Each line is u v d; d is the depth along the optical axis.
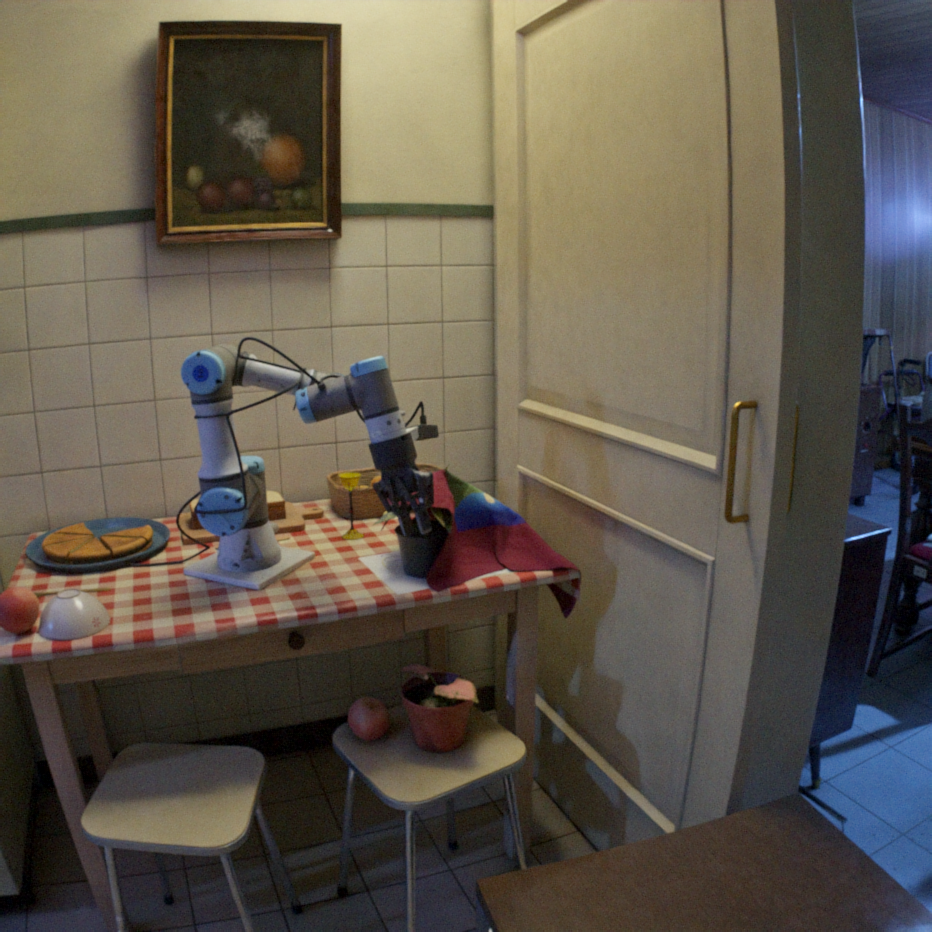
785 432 1.088
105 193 1.632
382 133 1.852
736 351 1.142
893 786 1.805
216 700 2.009
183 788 1.249
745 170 1.063
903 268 4.935
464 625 2.256
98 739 1.764
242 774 1.303
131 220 1.666
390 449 1.274
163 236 1.690
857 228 1.142
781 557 1.143
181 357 1.790
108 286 1.685
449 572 1.451
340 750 1.397
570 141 1.512
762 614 1.154
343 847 1.518
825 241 1.118
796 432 1.140
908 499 2.258
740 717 1.203
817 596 1.283
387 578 1.441
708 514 1.248
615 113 1.353
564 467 1.687
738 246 1.105
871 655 2.556
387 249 1.926
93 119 1.577
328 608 1.310
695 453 1.273
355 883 1.602
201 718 2.003
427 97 1.872
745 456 1.150
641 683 1.486
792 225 1.015
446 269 1.998
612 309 1.455
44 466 1.713
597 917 0.980
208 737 2.022
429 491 1.281
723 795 1.250
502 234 1.842
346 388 1.269
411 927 1.303
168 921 1.431
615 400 1.482
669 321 1.297
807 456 1.195
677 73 1.170
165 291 1.741
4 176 1.525
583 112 1.451
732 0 1.005
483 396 2.119
